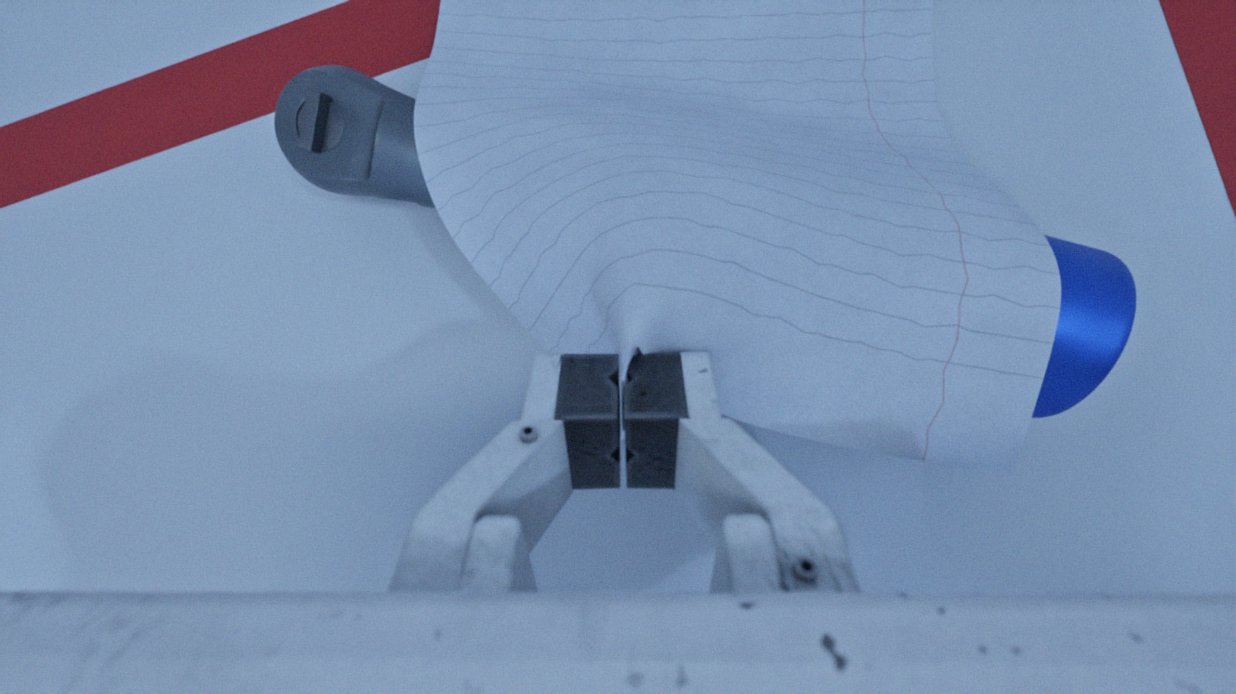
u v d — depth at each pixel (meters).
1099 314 0.112
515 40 0.164
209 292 0.178
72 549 0.182
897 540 0.164
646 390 0.084
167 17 0.178
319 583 0.176
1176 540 0.159
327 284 0.175
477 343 0.172
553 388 0.086
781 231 0.106
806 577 0.058
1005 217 0.122
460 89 0.147
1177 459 0.159
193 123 0.177
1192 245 0.158
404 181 0.144
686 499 0.088
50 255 0.181
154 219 0.179
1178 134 0.158
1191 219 0.158
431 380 0.173
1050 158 0.161
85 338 0.181
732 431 0.077
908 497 0.164
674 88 0.159
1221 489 0.158
